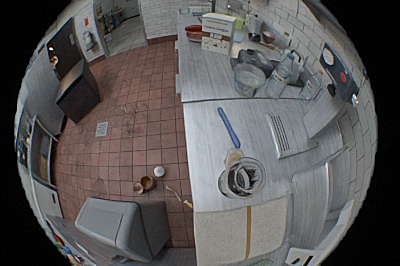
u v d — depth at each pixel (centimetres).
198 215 30.7
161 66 184.0
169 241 95.2
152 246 51.2
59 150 128.6
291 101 46.8
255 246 25.2
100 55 197.7
